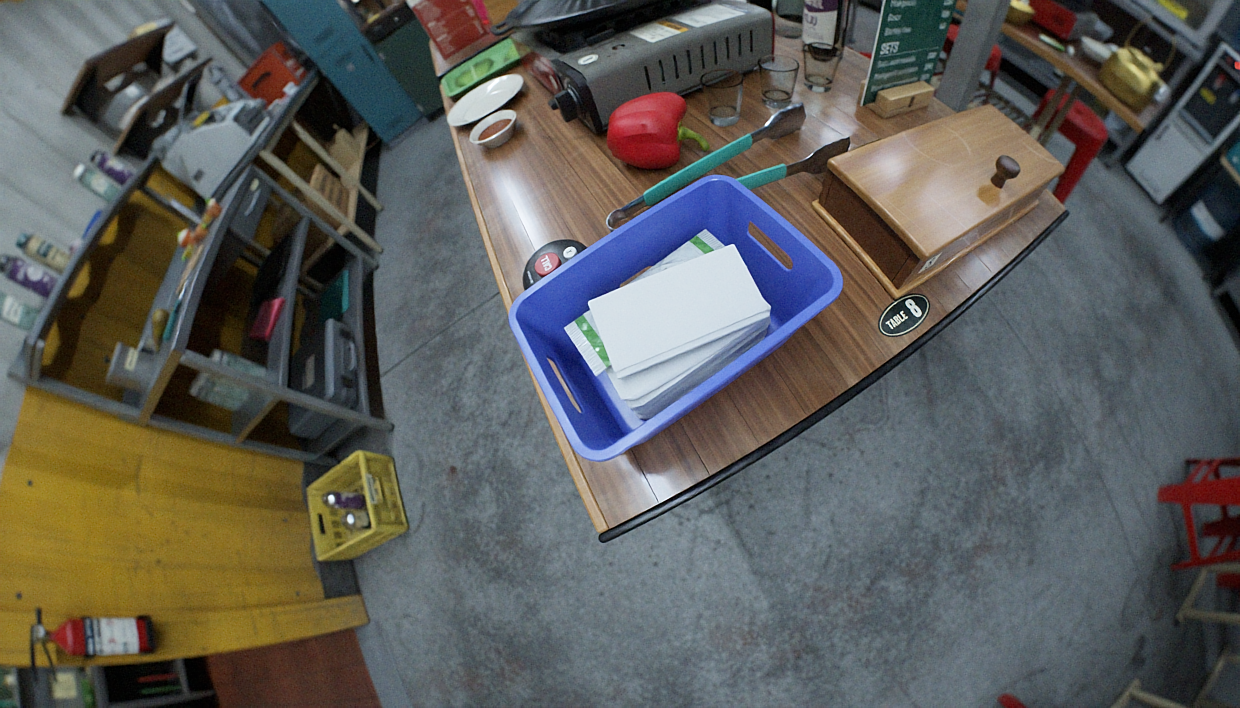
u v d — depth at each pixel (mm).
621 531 247
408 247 1610
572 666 826
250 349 938
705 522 899
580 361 292
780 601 781
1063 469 643
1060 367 735
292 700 907
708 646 779
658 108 299
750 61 368
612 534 247
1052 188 916
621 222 342
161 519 472
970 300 236
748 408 255
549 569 942
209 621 462
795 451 905
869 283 264
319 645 988
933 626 640
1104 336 693
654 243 248
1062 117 524
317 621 796
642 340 220
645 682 774
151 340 545
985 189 199
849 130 326
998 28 292
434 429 1191
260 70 1072
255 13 1014
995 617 584
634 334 221
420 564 1028
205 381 694
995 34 304
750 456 244
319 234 1442
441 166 1832
